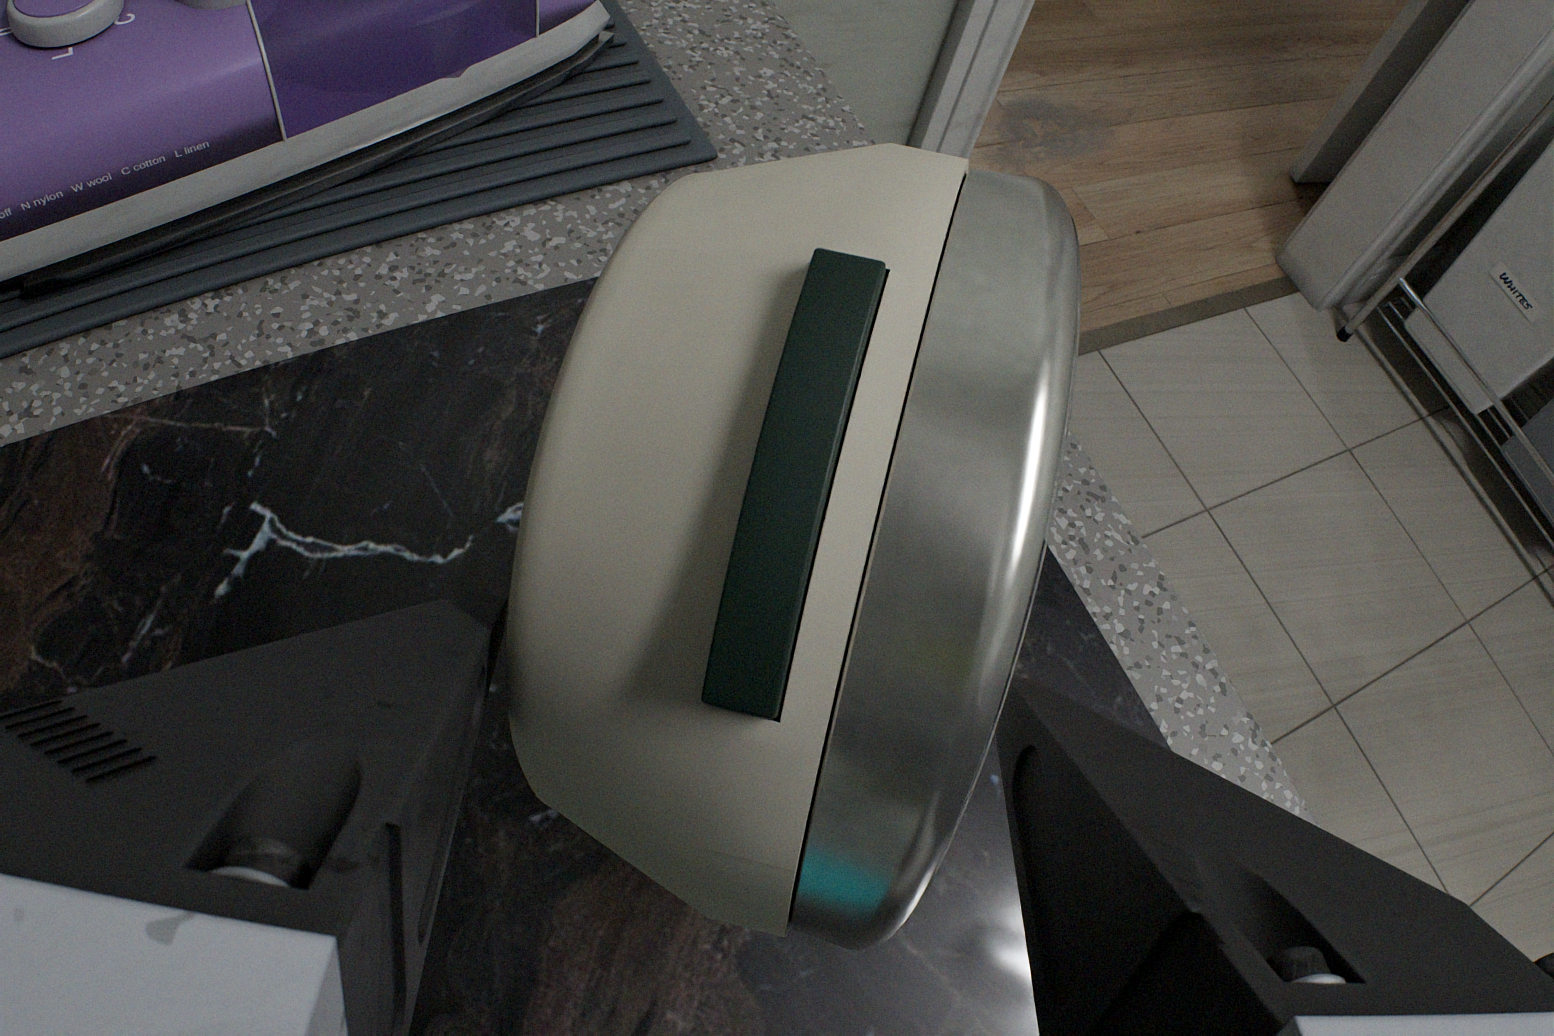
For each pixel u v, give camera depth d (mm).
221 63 267
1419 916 85
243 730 73
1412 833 1358
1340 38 2347
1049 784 109
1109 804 96
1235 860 89
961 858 272
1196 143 1967
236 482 273
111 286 285
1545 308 1465
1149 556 332
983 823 278
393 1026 80
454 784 100
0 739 62
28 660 237
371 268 317
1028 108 1890
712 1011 240
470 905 239
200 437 277
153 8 265
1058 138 1867
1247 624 1453
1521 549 1662
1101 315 1671
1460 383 1654
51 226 264
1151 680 311
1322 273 1767
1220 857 90
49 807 57
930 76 856
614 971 240
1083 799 101
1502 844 1381
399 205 323
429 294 317
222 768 67
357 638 94
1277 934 83
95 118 252
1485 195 1722
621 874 251
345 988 56
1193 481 1552
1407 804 1376
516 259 331
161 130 265
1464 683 1498
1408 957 77
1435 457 1711
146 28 261
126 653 245
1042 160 1826
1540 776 1452
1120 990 87
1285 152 2032
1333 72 2251
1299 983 71
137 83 256
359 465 284
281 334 299
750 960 248
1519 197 1434
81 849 54
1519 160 1650
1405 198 1570
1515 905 1339
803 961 251
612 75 376
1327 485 1616
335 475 281
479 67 329
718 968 245
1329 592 1516
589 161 350
